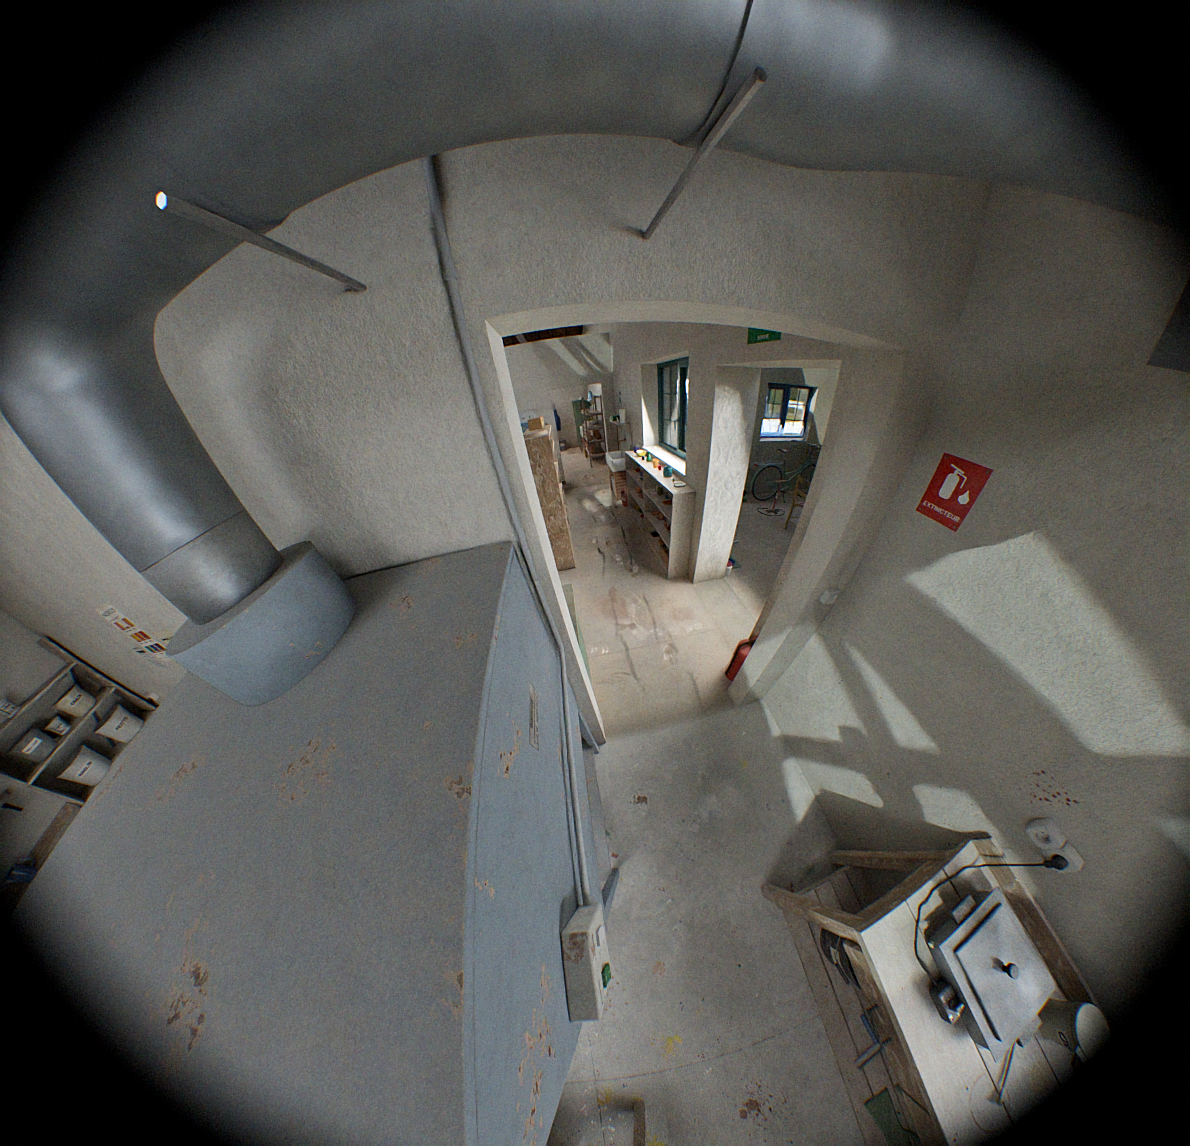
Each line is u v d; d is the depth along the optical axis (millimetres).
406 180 141
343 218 147
